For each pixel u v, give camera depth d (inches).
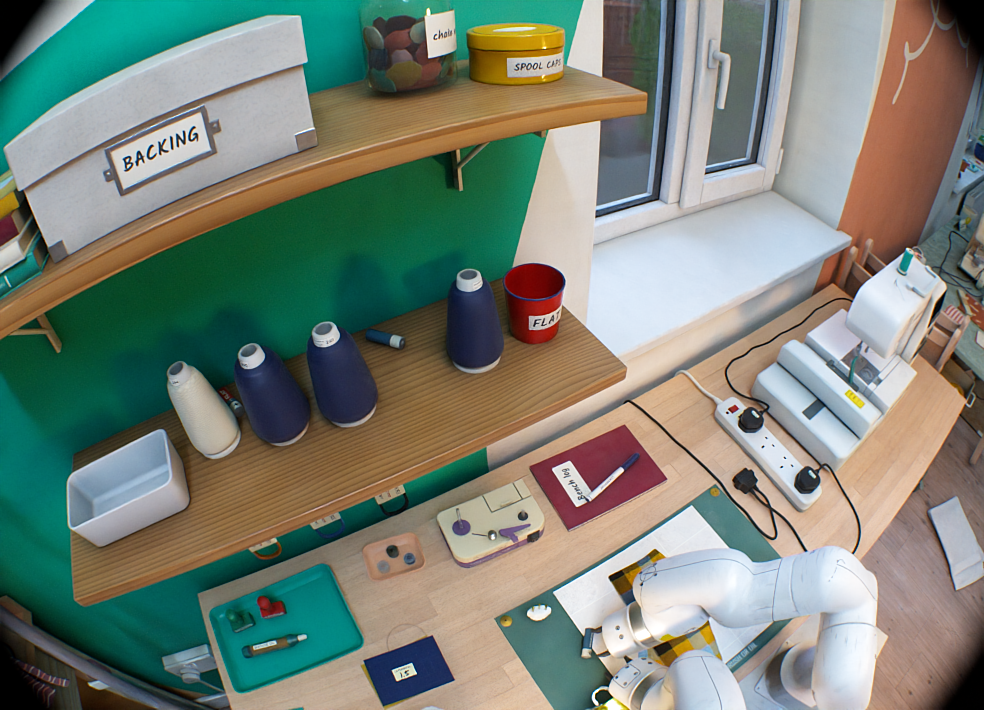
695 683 16.92
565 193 25.91
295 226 19.85
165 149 9.69
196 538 16.59
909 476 32.68
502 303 25.74
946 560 50.90
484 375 22.30
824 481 33.87
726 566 20.45
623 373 22.37
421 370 22.67
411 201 21.95
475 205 23.75
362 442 19.95
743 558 20.74
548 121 13.63
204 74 9.07
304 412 19.68
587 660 26.57
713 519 32.82
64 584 23.19
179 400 17.08
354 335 24.54
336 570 31.54
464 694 25.43
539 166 24.06
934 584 48.83
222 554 16.67
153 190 10.11
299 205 19.37
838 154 42.38
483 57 14.74
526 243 26.77
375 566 31.67
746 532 31.73
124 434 20.26
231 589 29.98
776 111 43.76
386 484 18.86
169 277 17.96
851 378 34.90
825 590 16.72
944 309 49.46
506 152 22.68
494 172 23.08
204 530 16.87
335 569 31.60
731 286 39.61
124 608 27.68
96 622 26.89
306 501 17.99
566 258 28.90
